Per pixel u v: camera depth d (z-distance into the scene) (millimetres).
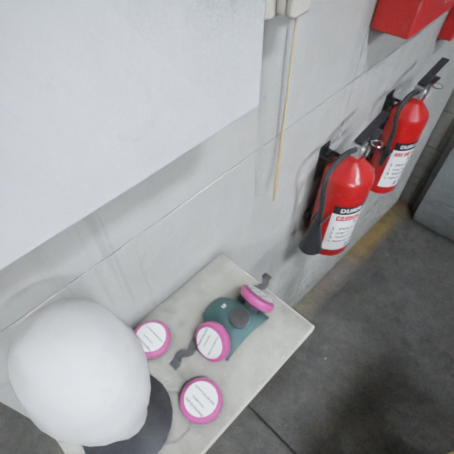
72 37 250
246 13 349
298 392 1643
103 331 457
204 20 319
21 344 448
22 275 529
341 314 1860
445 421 1564
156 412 715
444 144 1928
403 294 1918
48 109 265
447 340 1767
